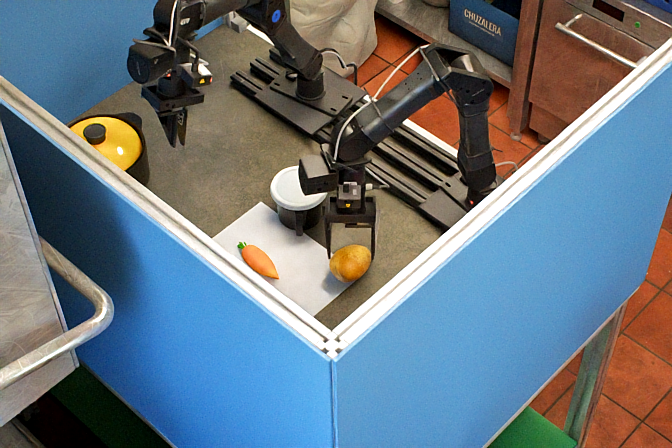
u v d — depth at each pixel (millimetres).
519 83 3577
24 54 2438
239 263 1498
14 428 2059
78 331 1505
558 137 1644
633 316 3294
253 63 2733
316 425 1543
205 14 2129
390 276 2347
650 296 3341
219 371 1695
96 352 2113
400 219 2448
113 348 2019
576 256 1900
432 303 1531
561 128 3605
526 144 3751
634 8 3072
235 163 2560
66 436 3050
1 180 1304
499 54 3774
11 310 1439
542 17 3335
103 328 1530
